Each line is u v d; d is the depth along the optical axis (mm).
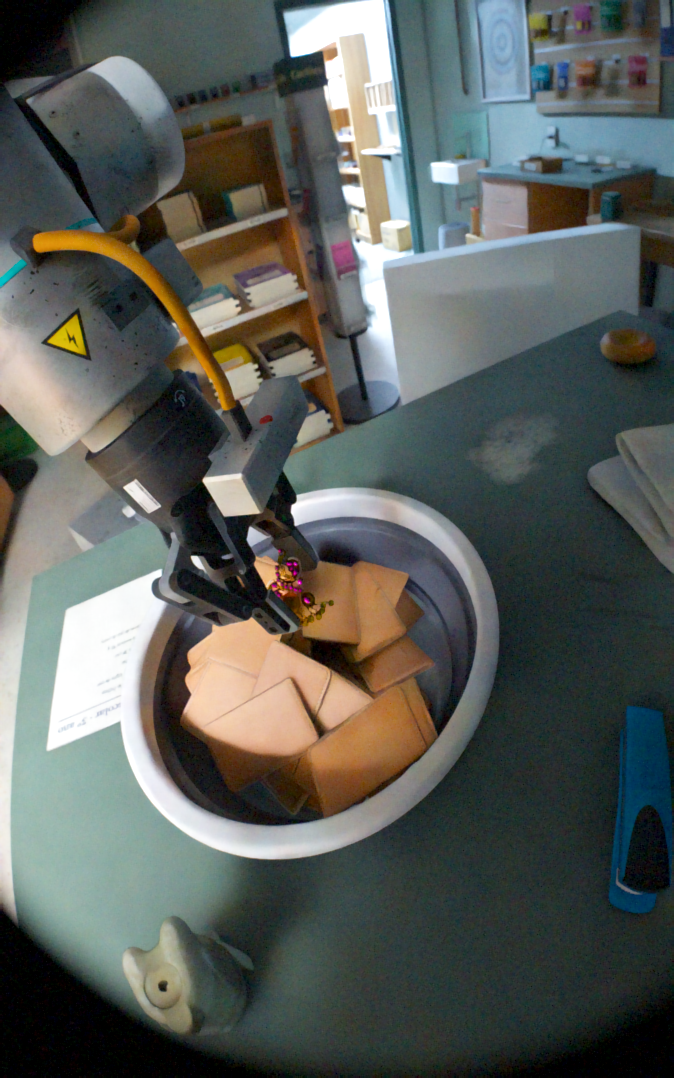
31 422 224
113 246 183
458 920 335
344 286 2393
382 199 5391
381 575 531
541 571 565
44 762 476
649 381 822
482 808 392
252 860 387
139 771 340
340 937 337
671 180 2425
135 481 257
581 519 614
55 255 201
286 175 3749
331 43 4669
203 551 289
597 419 765
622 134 2568
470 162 3661
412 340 2149
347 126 5575
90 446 255
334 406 2399
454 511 664
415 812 399
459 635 454
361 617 485
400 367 2203
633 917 313
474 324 2123
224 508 247
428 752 324
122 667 555
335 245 2271
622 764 371
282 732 396
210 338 2266
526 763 413
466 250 2085
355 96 4723
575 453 712
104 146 281
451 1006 294
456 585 470
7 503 2499
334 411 2441
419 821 393
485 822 384
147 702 406
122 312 227
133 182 309
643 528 568
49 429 224
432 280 2037
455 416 839
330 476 771
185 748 407
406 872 365
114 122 281
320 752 382
